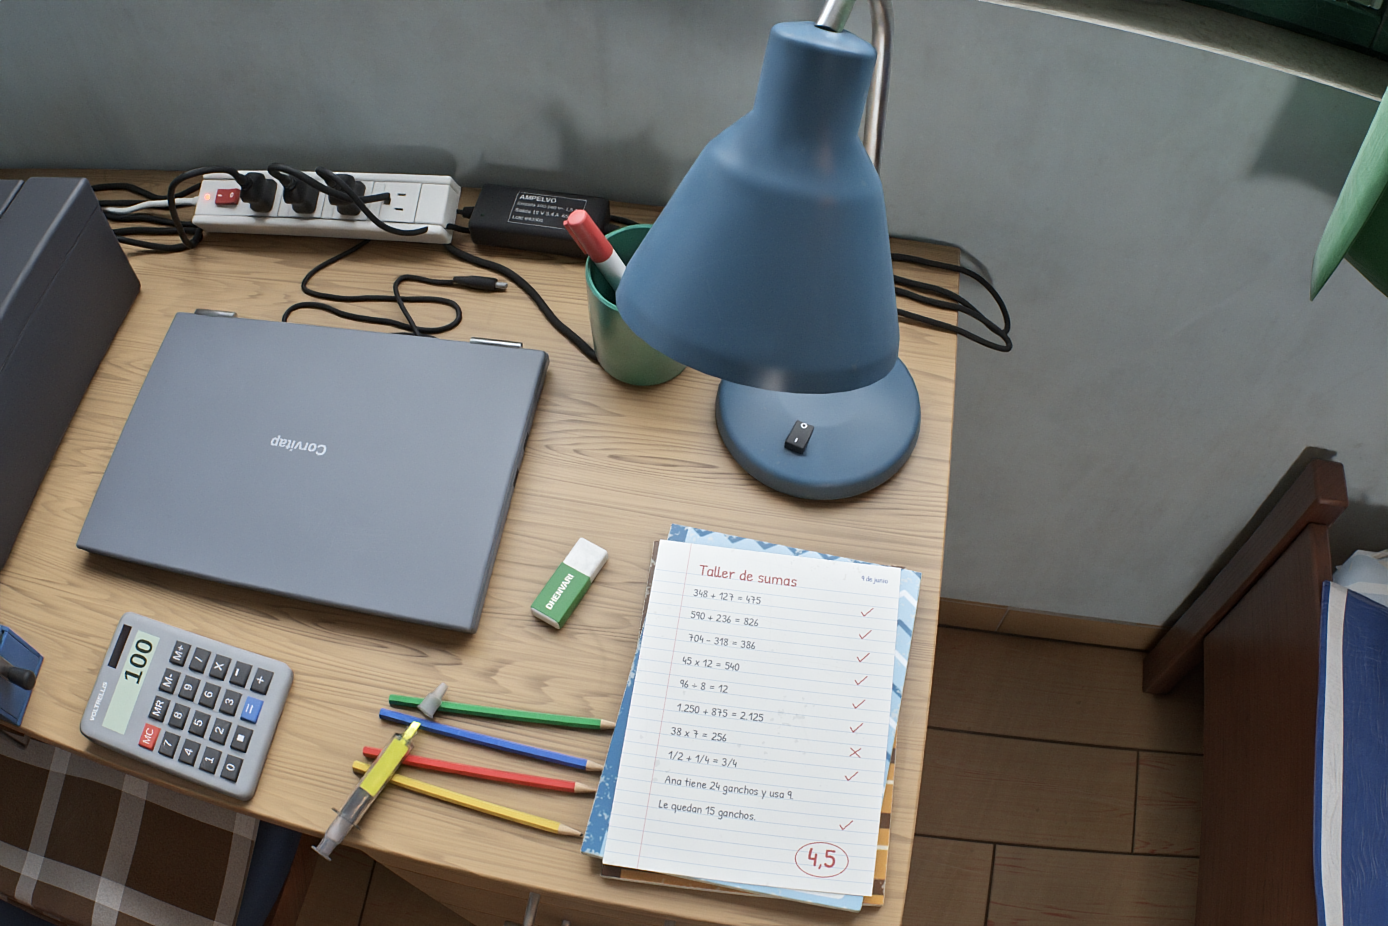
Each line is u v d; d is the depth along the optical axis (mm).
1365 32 637
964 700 1451
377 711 679
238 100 879
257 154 937
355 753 663
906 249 886
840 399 769
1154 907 1278
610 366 799
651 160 877
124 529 724
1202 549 1229
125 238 886
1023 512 1232
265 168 952
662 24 755
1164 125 734
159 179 956
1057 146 779
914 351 829
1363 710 885
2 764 816
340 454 755
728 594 706
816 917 608
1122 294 899
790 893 602
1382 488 1049
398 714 671
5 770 813
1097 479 1147
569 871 625
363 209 784
